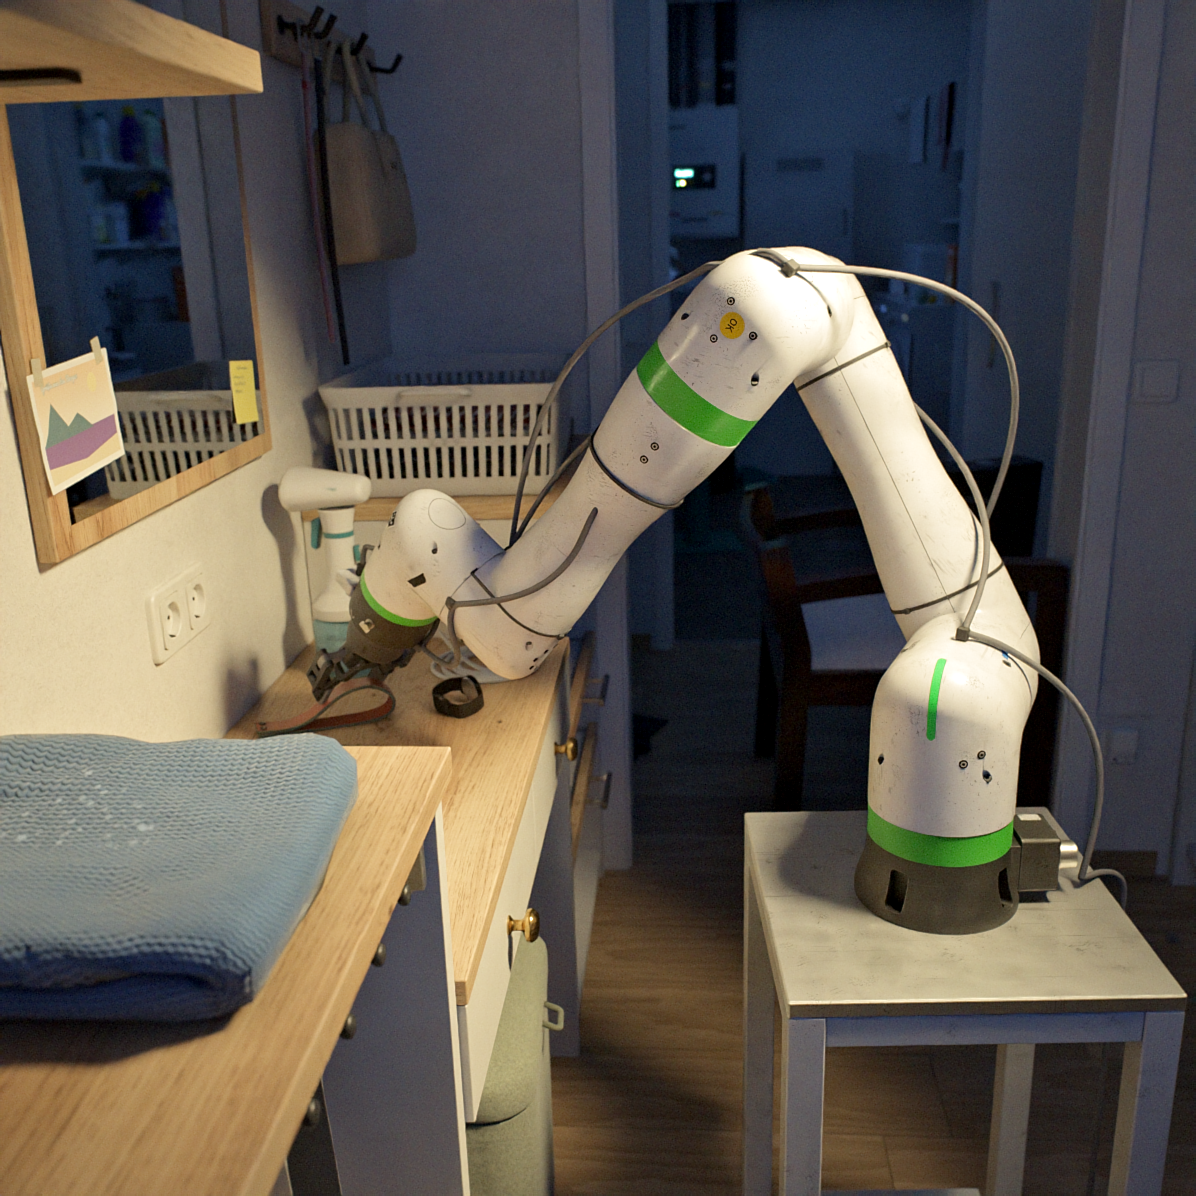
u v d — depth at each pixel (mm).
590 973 2288
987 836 1096
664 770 3137
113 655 1225
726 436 1119
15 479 1049
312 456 1870
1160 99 2139
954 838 1091
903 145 6263
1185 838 2495
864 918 1139
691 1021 2141
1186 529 2355
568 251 2292
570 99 2213
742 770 3124
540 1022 1512
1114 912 1136
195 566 1408
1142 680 2450
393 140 1979
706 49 5972
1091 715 2466
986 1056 2028
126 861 692
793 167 6133
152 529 1315
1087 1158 1801
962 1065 2008
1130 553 2377
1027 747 2535
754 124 6288
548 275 2308
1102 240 2231
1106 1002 1015
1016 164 3475
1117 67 2146
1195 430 2299
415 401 1779
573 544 1208
